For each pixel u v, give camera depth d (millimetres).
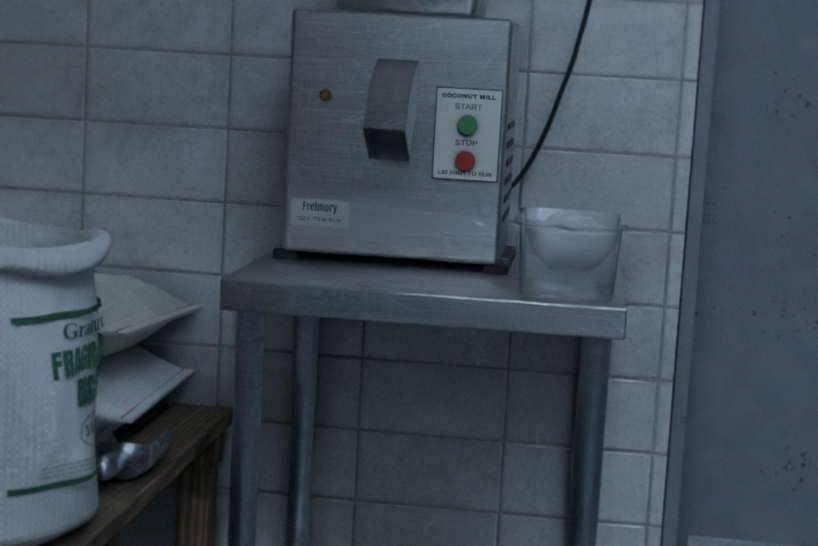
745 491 2233
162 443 1807
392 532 2190
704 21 2057
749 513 2236
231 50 2133
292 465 2136
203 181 2160
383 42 1853
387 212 1877
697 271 2098
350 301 1707
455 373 2152
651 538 2148
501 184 1860
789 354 2202
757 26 2153
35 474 1483
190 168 2160
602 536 2155
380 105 1777
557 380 2136
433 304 1697
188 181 2163
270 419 2191
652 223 2095
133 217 2178
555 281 1850
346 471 2187
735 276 2198
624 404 2129
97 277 1943
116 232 2184
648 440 2132
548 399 2141
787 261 2187
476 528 2175
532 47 2085
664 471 2134
